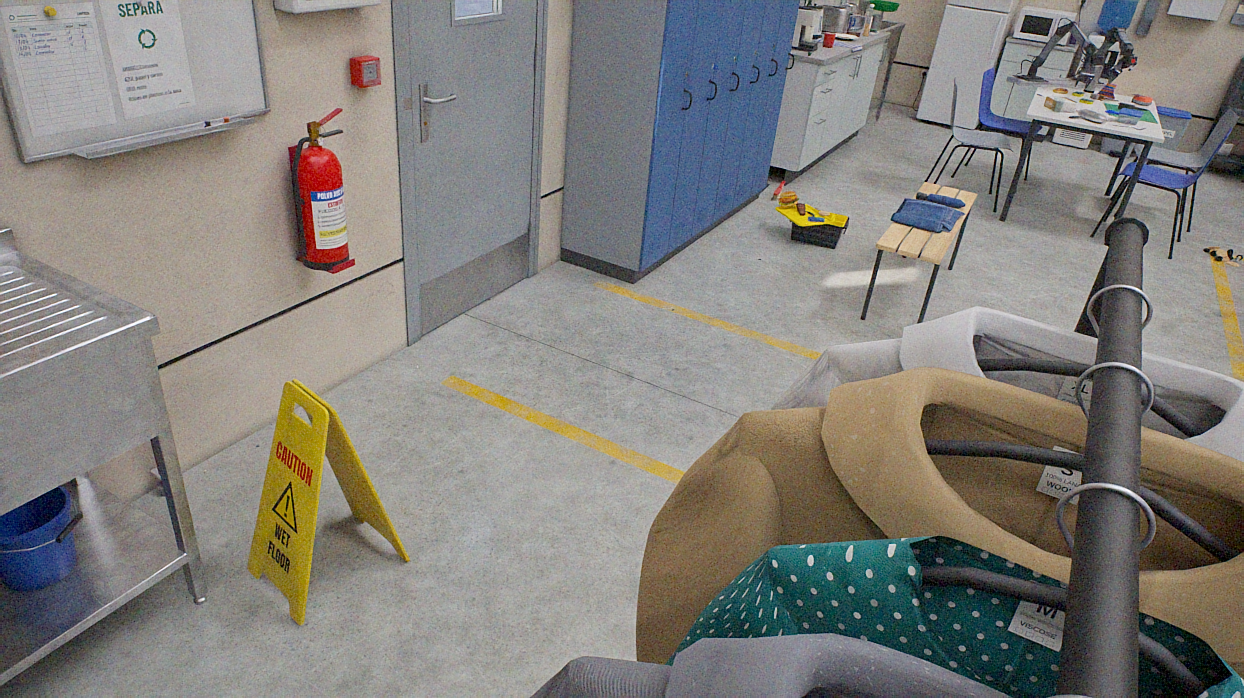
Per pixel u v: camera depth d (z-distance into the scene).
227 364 2.748
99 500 2.306
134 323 1.806
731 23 4.246
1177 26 7.289
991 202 6.068
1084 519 0.406
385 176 3.116
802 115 5.703
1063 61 7.433
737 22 4.310
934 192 4.672
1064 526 0.435
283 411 2.197
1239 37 7.110
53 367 1.679
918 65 8.462
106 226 2.244
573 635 2.297
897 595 0.484
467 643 2.242
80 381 1.745
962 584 0.475
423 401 3.212
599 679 0.443
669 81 3.834
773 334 3.959
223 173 2.507
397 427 3.053
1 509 1.684
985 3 7.388
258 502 2.643
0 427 1.630
